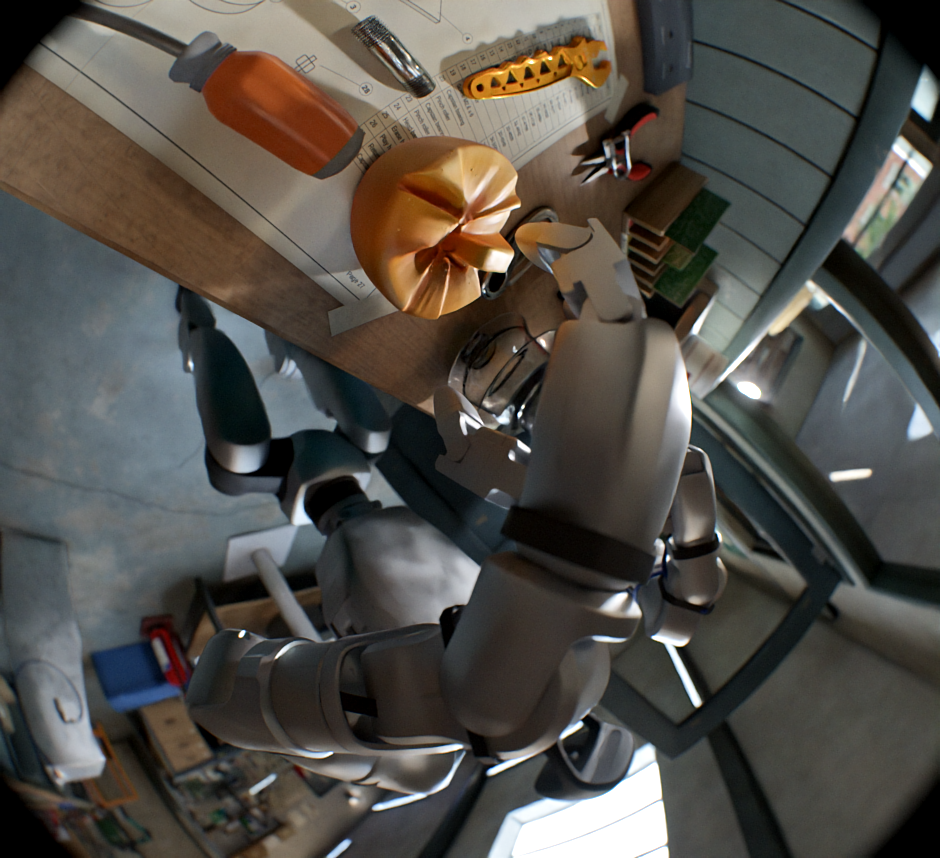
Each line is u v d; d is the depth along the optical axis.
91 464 0.607
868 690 0.427
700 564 0.229
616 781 0.209
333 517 0.391
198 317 0.488
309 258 0.142
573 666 0.076
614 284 0.093
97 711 0.878
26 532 0.389
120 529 0.804
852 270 0.230
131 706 0.875
